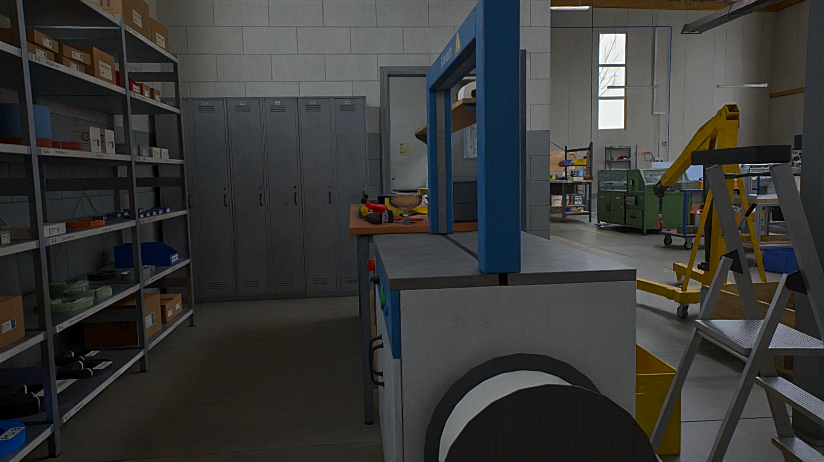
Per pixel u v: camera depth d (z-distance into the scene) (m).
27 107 2.216
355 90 5.524
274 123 5.038
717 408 2.653
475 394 1.313
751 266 6.341
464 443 1.149
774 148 1.457
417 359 1.368
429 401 1.380
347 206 5.166
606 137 19.476
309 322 4.354
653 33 19.298
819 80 2.258
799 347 1.539
